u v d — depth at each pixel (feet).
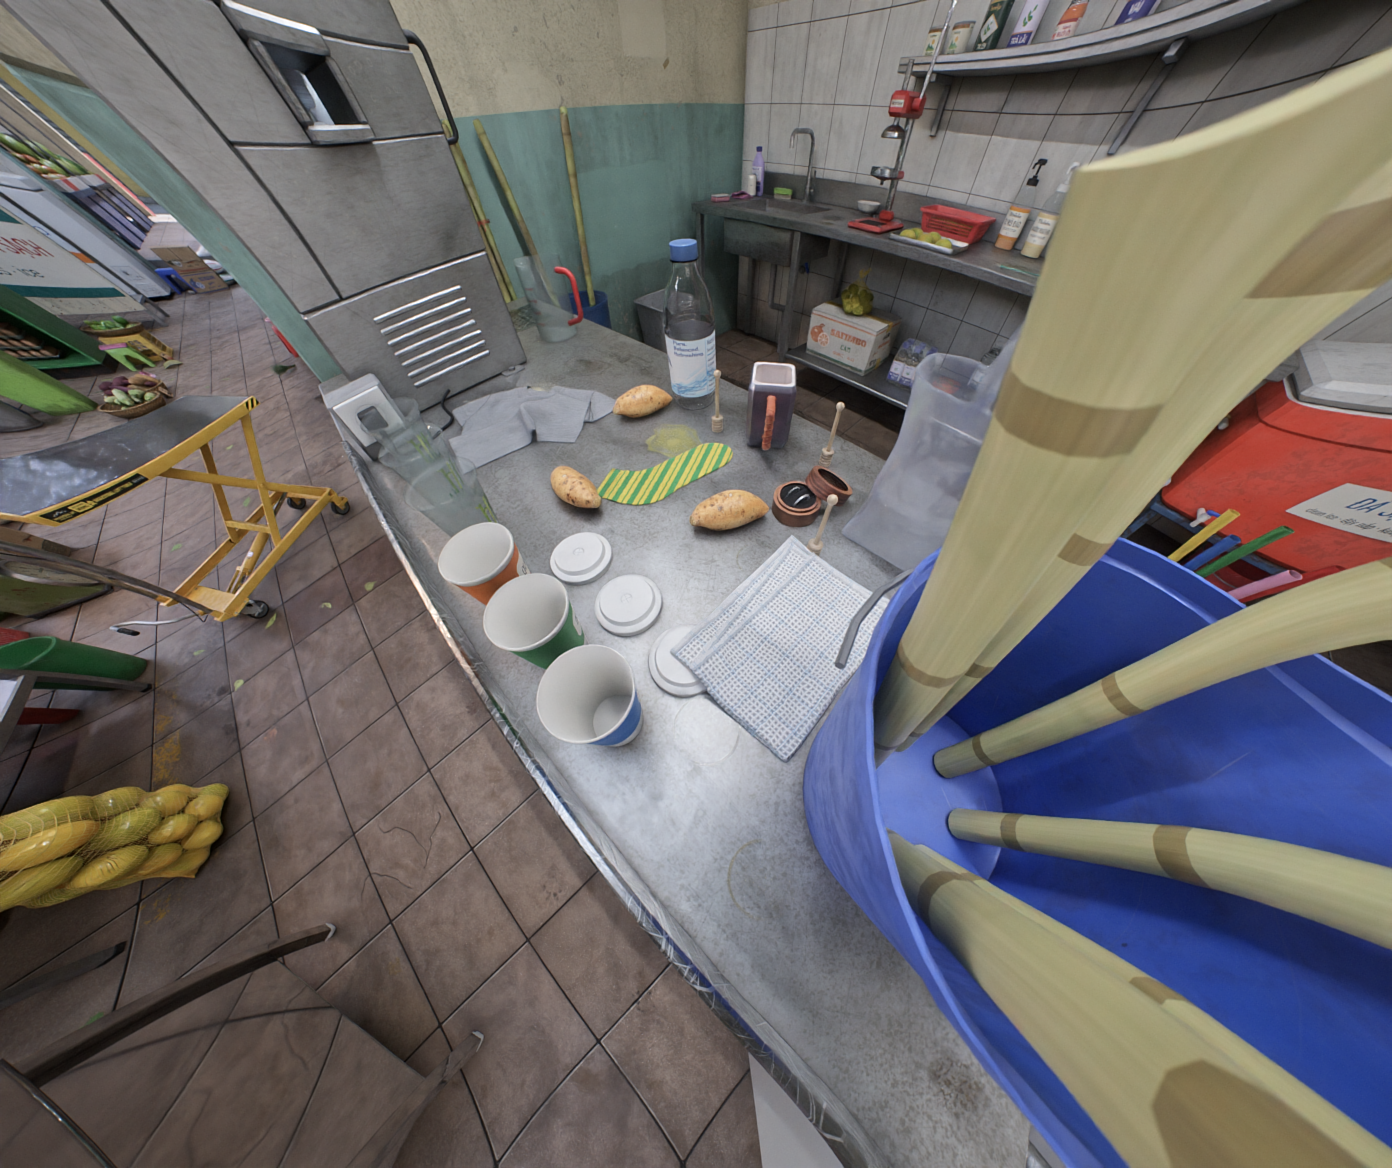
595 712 1.253
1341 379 2.556
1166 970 0.495
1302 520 3.023
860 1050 0.764
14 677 3.144
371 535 5.231
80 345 9.208
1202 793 0.578
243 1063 1.679
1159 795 0.647
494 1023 2.383
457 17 3.036
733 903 0.961
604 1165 1.985
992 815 0.908
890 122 4.421
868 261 5.933
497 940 2.707
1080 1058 0.186
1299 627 0.422
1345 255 0.262
